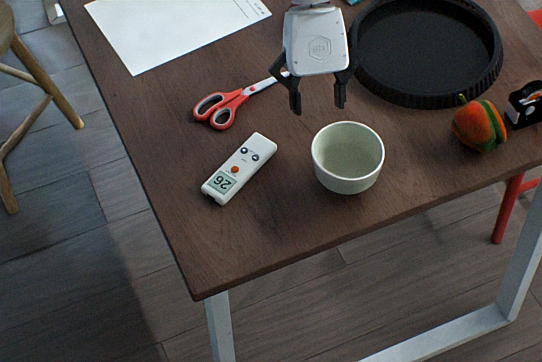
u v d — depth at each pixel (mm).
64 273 2349
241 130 1657
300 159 1619
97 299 2306
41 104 2448
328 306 2288
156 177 1600
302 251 1514
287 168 1608
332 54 1524
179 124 1666
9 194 2409
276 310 2283
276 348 2226
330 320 2267
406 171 1602
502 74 1724
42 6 2882
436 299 2297
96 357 2219
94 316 2280
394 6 1825
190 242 1525
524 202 2456
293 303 2294
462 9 1818
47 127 2615
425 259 2361
